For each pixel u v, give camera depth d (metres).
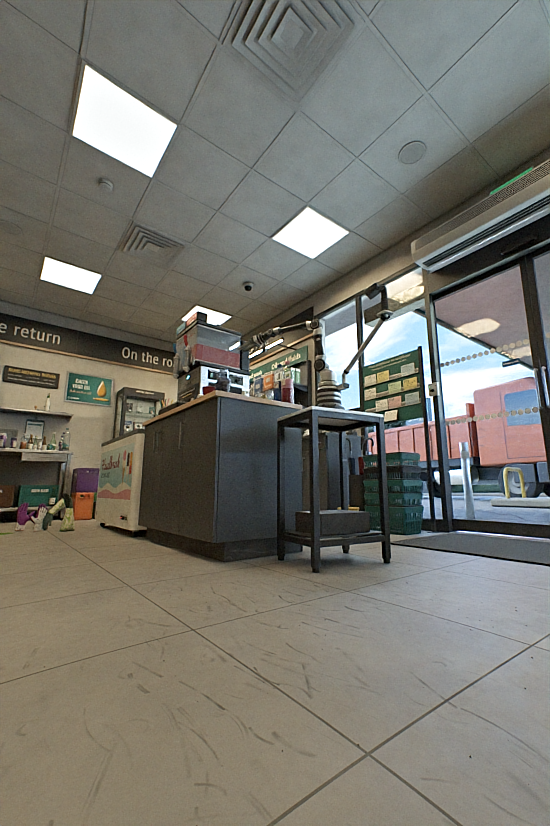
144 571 1.714
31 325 5.305
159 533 2.668
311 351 4.875
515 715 0.636
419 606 1.187
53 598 1.310
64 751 0.560
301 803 0.461
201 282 4.707
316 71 2.358
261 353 5.802
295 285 4.790
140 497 2.881
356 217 3.595
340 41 2.214
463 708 0.649
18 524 3.463
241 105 2.563
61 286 4.795
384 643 0.906
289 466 2.279
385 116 2.644
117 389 5.903
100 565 1.859
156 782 0.496
